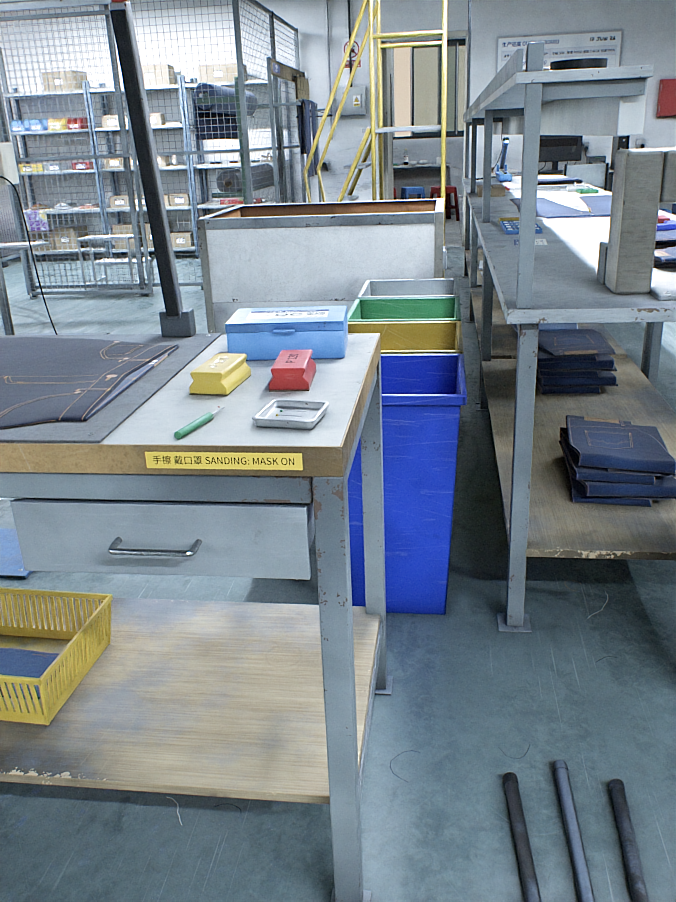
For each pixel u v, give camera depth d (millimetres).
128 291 6576
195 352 1418
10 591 1650
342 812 1180
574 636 1937
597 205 3763
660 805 1446
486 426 3346
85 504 1048
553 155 7956
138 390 1211
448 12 7881
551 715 1679
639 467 2051
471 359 4345
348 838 1197
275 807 1478
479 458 3020
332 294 3472
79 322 5708
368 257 3394
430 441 1852
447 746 1607
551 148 7935
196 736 1373
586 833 1395
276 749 1336
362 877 1273
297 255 3430
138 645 1631
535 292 1834
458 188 11998
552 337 3181
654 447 2142
